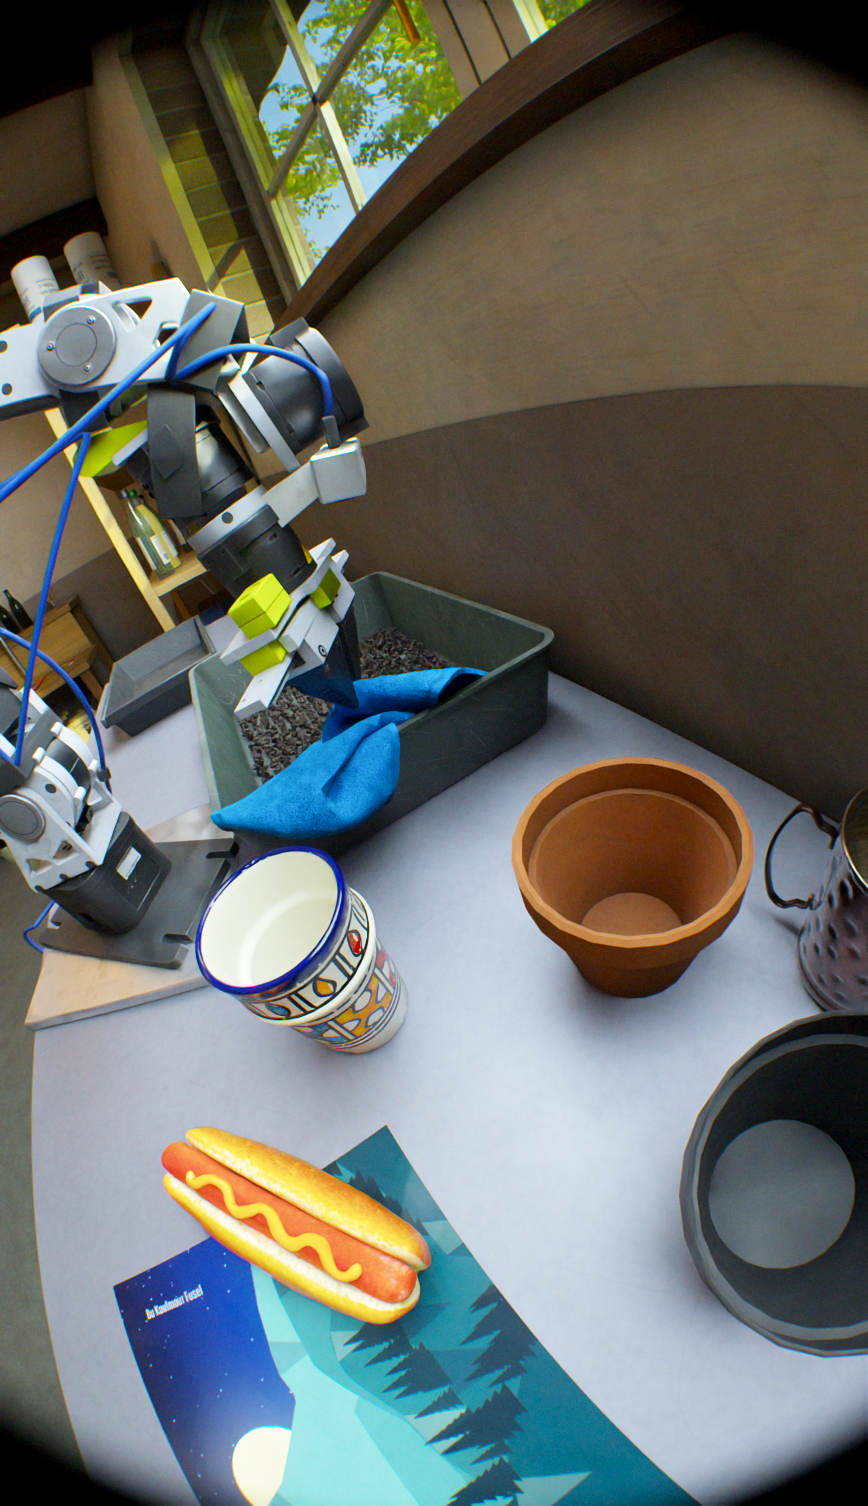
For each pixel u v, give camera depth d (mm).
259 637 255
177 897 387
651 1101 205
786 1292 100
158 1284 174
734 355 186
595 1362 121
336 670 319
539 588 460
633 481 293
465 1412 113
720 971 242
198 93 465
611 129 136
